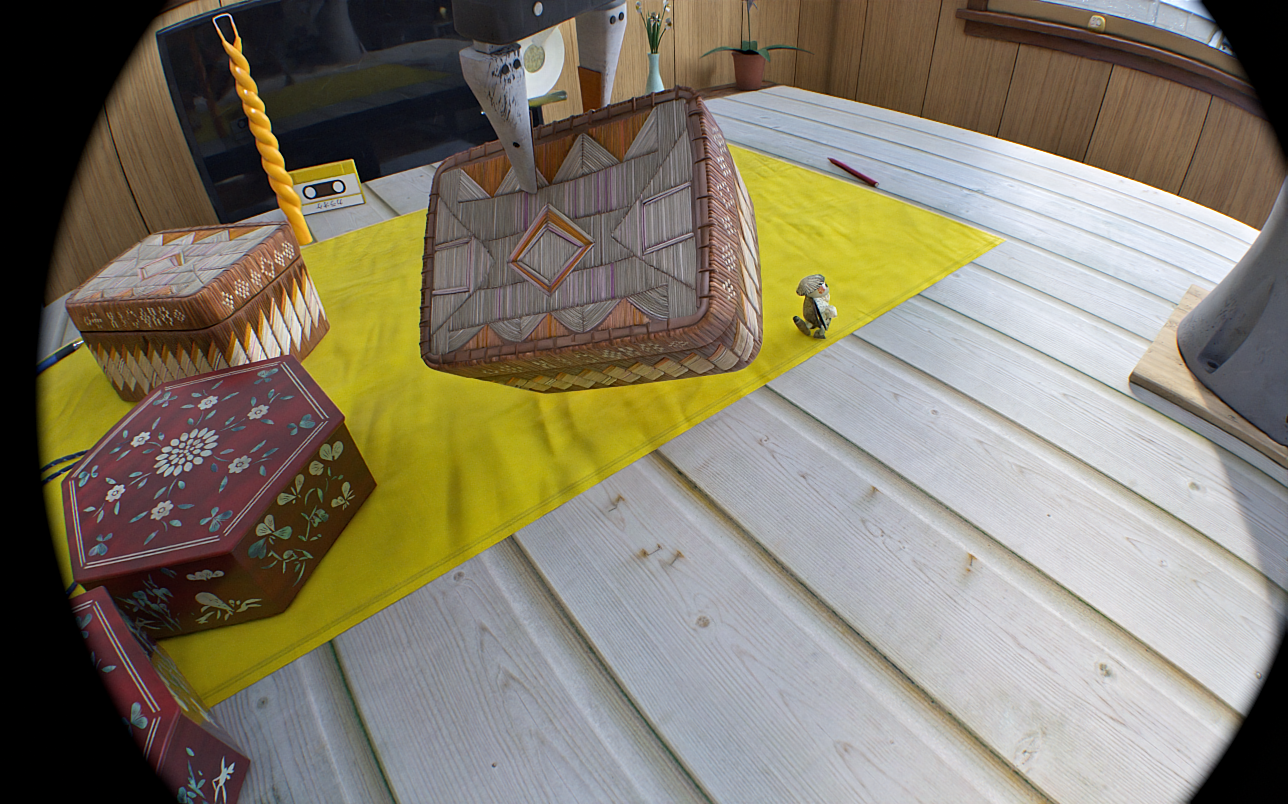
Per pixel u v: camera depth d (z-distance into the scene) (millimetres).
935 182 847
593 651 300
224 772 223
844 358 499
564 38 1565
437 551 348
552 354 304
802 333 529
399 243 702
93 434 432
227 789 222
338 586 328
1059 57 1645
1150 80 1468
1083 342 516
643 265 291
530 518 368
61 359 528
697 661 295
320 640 300
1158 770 234
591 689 284
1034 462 399
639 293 290
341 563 340
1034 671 282
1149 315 554
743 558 344
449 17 1117
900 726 266
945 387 466
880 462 403
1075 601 312
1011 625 304
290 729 262
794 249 666
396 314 568
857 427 431
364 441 425
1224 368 428
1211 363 453
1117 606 307
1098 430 423
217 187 968
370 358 509
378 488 388
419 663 293
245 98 587
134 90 963
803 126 1090
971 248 667
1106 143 1653
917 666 289
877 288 593
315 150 1065
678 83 1895
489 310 322
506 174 334
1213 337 448
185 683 260
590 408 451
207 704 266
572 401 458
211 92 886
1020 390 462
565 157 320
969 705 271
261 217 807
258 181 1016
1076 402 449
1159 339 502
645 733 267
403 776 248
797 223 724
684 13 1769
